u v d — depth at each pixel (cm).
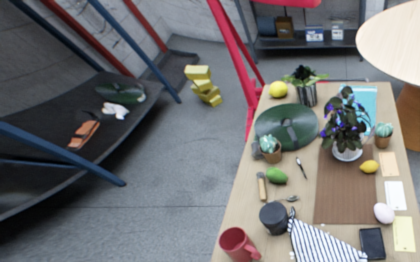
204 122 243.0
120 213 182.2
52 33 234.2
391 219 78.4
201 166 208.7
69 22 242.1
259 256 70.7
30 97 219.0
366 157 99.4
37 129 199.1
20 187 171.2
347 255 74.0
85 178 200.3
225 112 251.7
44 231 175.2
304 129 102.9
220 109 254.9
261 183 89.5
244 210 85.8
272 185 92.1
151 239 169.7
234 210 85.9
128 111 218.9
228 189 194.1
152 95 235.7
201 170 206.1
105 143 196.7
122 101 222.9
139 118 216.9
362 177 93.4
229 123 241.2
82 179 199.7
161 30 326.4
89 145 194.4
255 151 96.0
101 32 266.8
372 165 90.7
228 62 312.1
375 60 155.6
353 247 77.4
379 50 163.6
